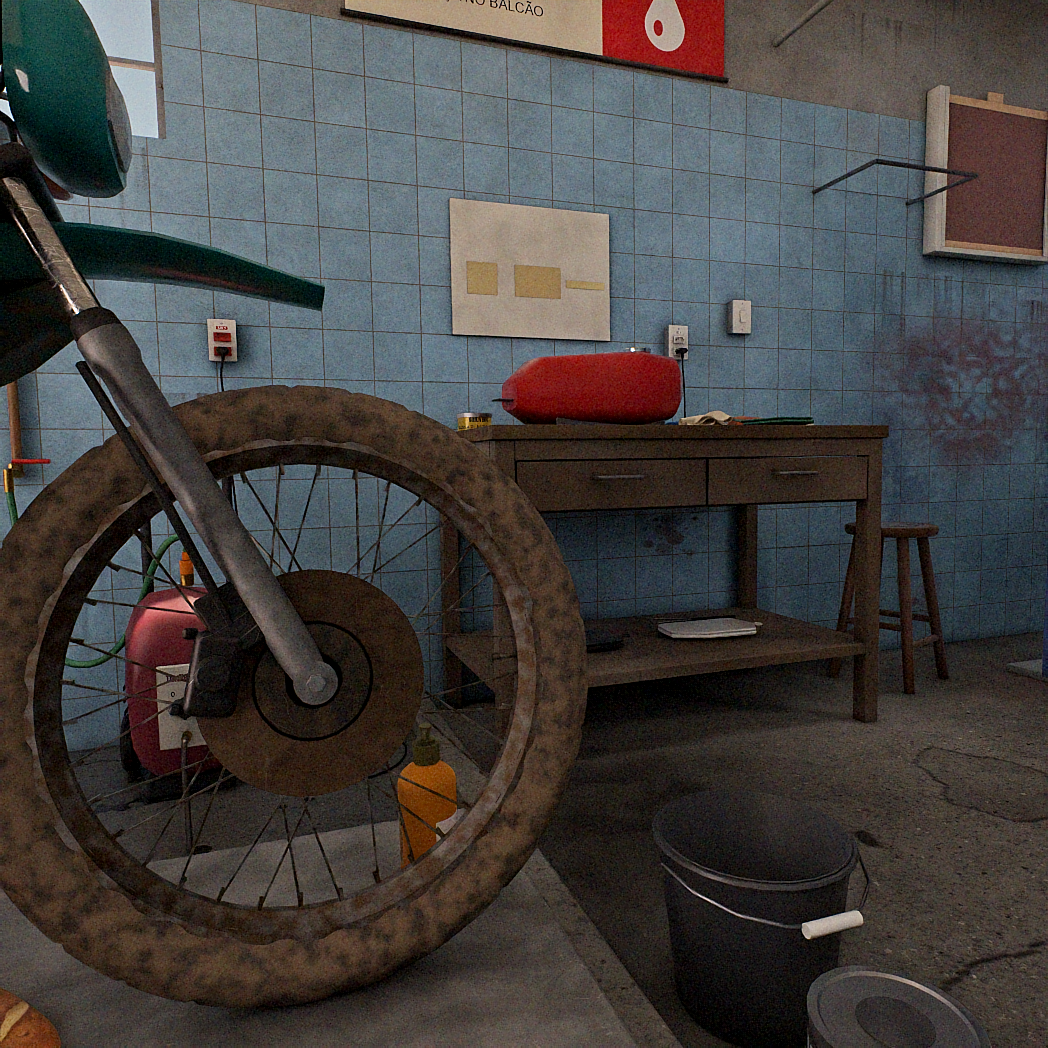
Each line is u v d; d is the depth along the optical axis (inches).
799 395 111.95
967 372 122.56
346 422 34.76
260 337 86.56
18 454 78.28
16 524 30.48
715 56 103.24
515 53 94.25
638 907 52.16
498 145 94.31
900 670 109.26
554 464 72.68
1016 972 45.18
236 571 29.81
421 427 35.90
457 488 36.46
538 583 36.95
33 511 30.76
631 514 103.97
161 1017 31.72
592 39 97.20
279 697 31.20
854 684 88.88
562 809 67.03
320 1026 31.02
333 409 34.62
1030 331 126.54
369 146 89.16
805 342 111.67
